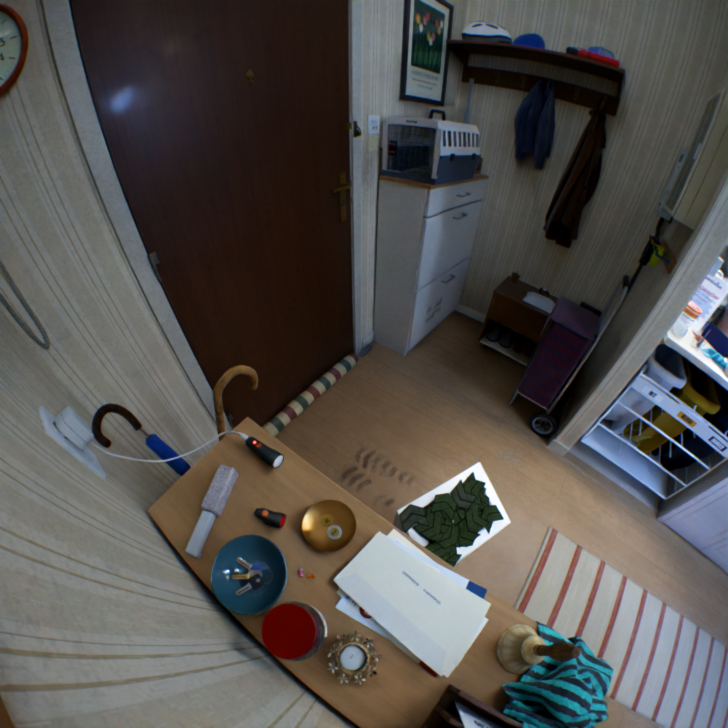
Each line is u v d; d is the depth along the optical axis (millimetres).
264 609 414
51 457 295
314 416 1701
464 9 668
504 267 1816
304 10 419
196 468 588
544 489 1470
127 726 106
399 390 1814
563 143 1032
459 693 340
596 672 358
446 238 1473
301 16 433
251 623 438
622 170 943
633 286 1232
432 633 424
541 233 1494
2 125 187
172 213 661
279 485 573
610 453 1477
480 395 1809
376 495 1452
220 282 941
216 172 676
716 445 943
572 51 556
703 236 532
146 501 648
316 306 1430
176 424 1116
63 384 657
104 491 413
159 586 324
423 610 444
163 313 822
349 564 483
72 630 132
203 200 707
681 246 670
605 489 1465
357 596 454
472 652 417
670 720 775
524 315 1663
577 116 879
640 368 1082
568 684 329
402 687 392
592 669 363
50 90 214
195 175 636
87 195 449
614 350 1156
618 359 1038
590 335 1133
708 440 965
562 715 303
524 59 777
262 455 575
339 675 401
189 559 488
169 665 198
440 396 1795
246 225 880
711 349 797
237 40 405
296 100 670
